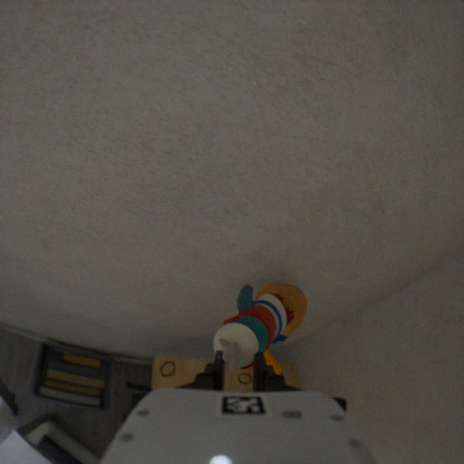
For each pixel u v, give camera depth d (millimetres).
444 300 467
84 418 888
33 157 248
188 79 203
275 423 72
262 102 223
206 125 242
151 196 315
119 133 241
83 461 649
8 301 624
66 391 928
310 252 430
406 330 547
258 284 514
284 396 96
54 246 390
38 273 467
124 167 276
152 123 236
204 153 269
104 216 339
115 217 341
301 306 419
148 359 1173
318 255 439
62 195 301
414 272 547
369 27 150
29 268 451
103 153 259
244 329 179
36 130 221
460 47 132
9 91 176
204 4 148
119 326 727
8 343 891
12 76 165
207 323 698
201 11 153
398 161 273
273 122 241
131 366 1218
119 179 290
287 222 364
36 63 163
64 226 351
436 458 261
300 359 878
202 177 295
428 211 353
